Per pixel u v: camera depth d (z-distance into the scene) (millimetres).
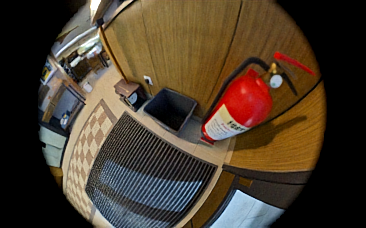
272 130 194
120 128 648
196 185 413
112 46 344
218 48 176
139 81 643
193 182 429
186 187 406
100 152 473
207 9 79
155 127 678
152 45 267
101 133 594
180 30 171
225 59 201
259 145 245
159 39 229
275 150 133
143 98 791
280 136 134
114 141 567
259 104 98
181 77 371
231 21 83
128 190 332
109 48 299
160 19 144
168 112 752
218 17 90
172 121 707
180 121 708
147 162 507
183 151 570
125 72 634
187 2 72
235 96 140
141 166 483
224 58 193
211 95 366
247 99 115
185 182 430
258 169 167
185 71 327
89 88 996
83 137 505
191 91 422
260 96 96
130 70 552
